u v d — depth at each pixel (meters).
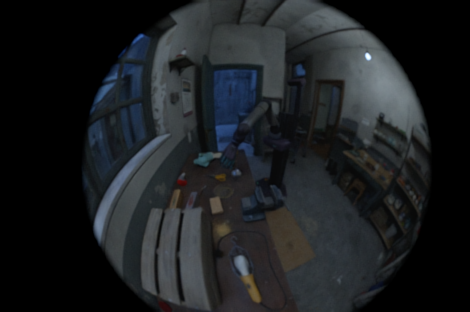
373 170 1.172
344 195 1.779
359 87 1.228
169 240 0.260
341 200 1.703
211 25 0.715
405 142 0.509
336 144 2.414
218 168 0.926
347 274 0.572
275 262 0.363
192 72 0.895
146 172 0.395
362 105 1.355
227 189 0.732
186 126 1.015
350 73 1.260
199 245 0.280
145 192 0.364
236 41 1.254
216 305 0.128
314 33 0.910
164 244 0.238
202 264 0.229
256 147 2.846
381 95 0.763
